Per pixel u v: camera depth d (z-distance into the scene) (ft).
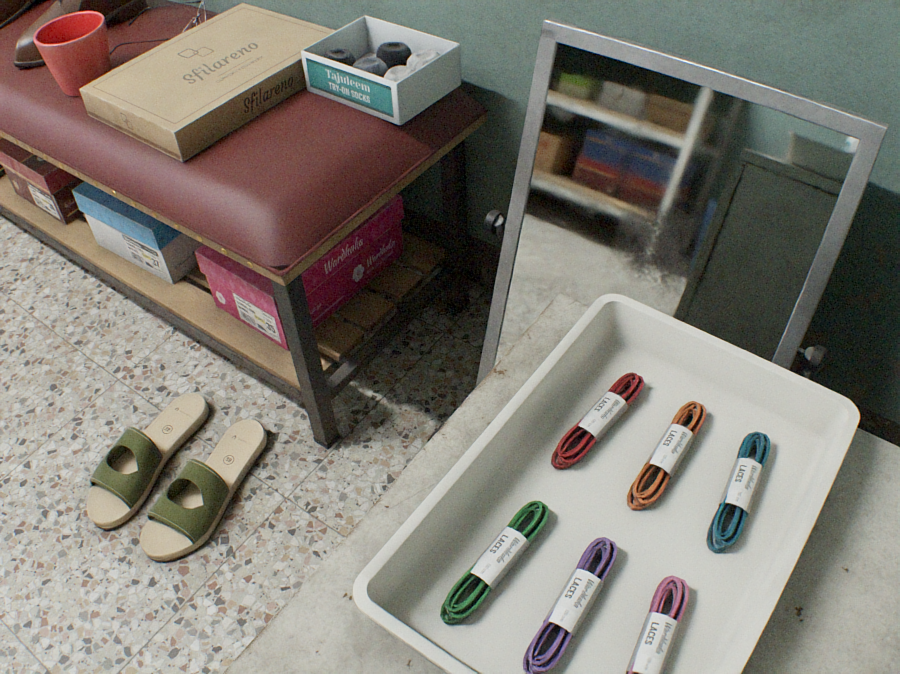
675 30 2.935
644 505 1.685
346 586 1.617
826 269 2.651
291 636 1.542
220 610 3.330
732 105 2.623
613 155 2.962
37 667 3.129
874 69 2.552
